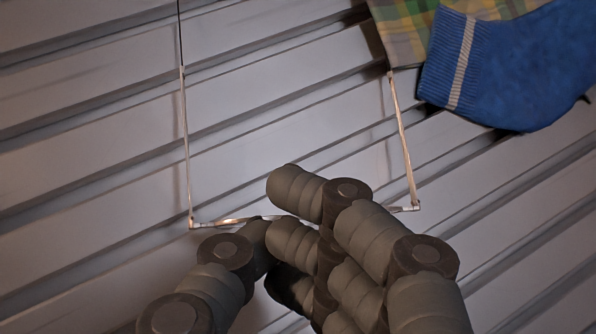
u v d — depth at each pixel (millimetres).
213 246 169
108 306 204
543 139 294
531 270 274
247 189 243
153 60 228
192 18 238
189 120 228
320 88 266
